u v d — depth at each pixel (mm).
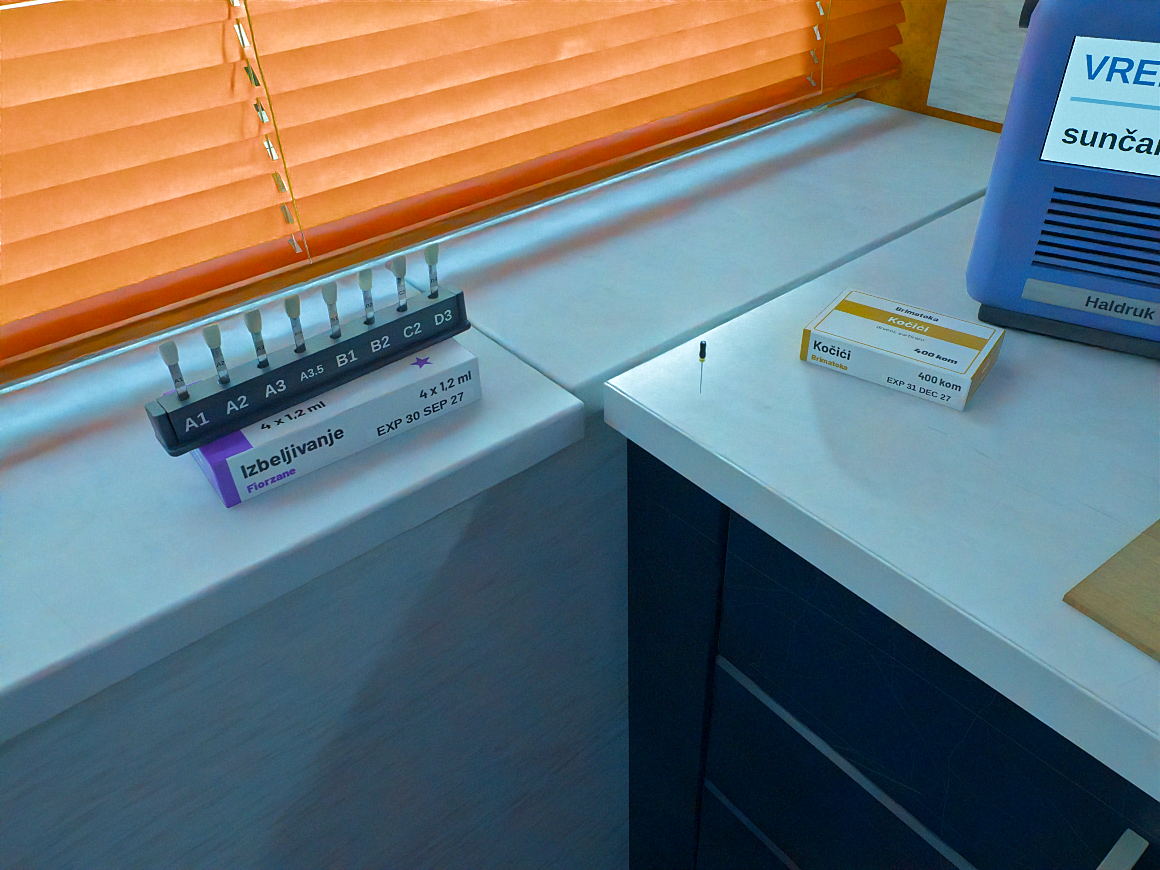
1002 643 366
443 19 590
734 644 563
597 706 777
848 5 829
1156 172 463
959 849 469
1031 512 424
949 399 491
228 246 555
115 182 504
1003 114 865
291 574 445
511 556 601
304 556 445
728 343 558
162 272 535
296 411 479
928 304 589
